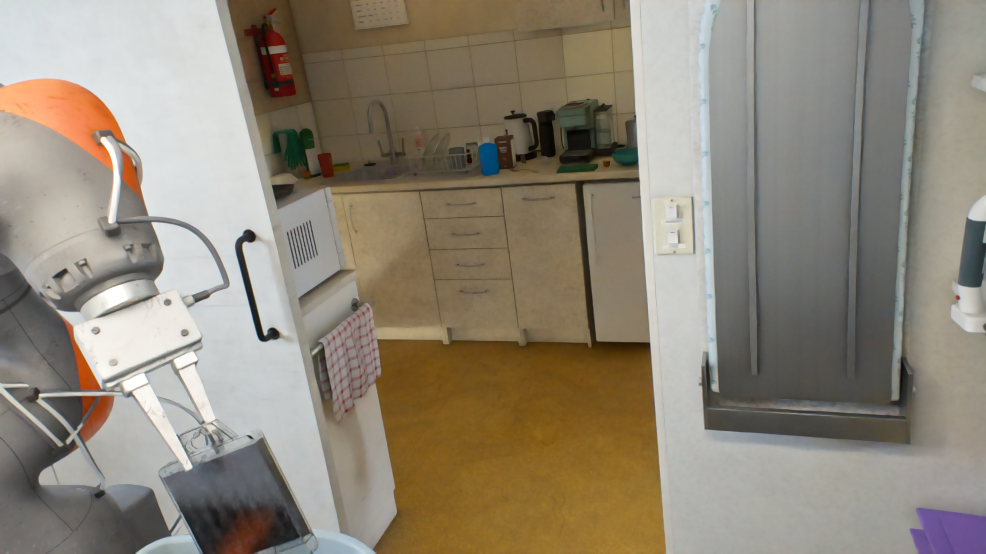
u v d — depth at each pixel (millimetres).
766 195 1273
